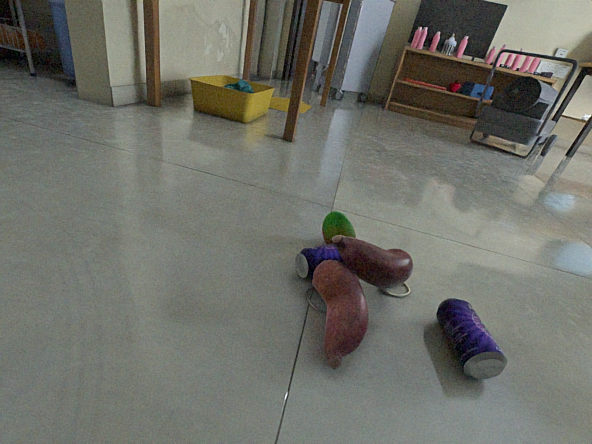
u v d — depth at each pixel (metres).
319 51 2.853
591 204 1.443
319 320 0.486
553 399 0.446
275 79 3.334
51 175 0.701
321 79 2.932
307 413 0.359
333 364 0.392
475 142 2.295
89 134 0.955
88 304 0.427
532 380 0.468
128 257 0.522
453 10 2.745
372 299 0.555
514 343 0.530
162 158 0.909
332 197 0.911
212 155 1.011
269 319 0.468
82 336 0.385
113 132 1.011
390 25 3.014
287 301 0.508
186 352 0.395
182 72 1.676
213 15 1.826
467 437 0.372
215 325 0.439
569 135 3.128
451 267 0.704
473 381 0.445
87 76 1.219
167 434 0.313
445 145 1.992
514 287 0.685
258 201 0.795
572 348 0.549
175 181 0.798
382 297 0.565
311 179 1.003
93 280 0.465
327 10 2.699
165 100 1.529
